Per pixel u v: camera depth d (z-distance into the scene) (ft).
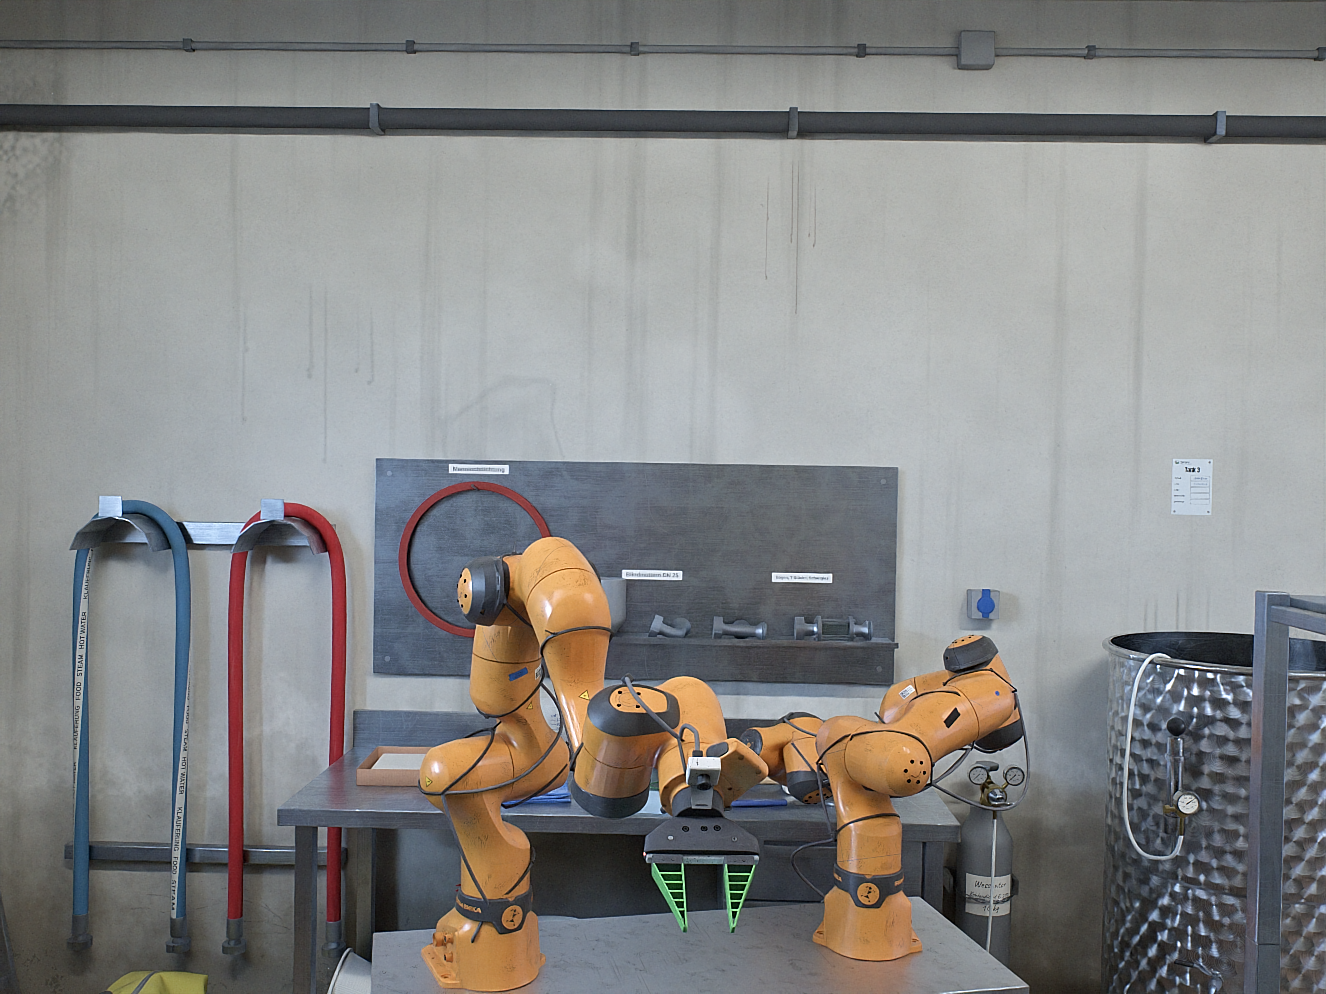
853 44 10.341
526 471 10.424
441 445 10.505
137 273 10.545
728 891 4.197
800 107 10.364
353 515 10.538
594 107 10.410
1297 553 10.328
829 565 10.371
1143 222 10.306
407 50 10.361
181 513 10.578
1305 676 8.111
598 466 10.406
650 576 10.412
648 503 10.401
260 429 10.544
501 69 10.425
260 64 10.480
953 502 10.397
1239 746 8.302
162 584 10.595
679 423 10.446
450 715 10.458
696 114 10.158
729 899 4.171
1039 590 10.393
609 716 4.658
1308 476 10.312
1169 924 8.628
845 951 6.614
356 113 10.228
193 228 10.524
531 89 10.422
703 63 10.378
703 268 10.413
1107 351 10.336
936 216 10.352
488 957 6.116
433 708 10.553
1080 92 10.298
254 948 10.638
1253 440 10.319
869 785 6.548
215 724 10.607
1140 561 10.365
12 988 10.267
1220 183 10.282
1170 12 10.265
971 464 10.386
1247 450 10.322
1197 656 10.211
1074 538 10.376
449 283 10.474
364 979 9.786
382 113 10.223
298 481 10.544
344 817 8.566
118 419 10.576
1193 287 10.306
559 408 10.471
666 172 10.405
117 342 10.562
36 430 10.597
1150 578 10.365
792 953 6.640
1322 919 8.188
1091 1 10.280
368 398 10.513
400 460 10.451
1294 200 10.269
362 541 10.540
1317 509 10.316
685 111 10.186
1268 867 4.734
